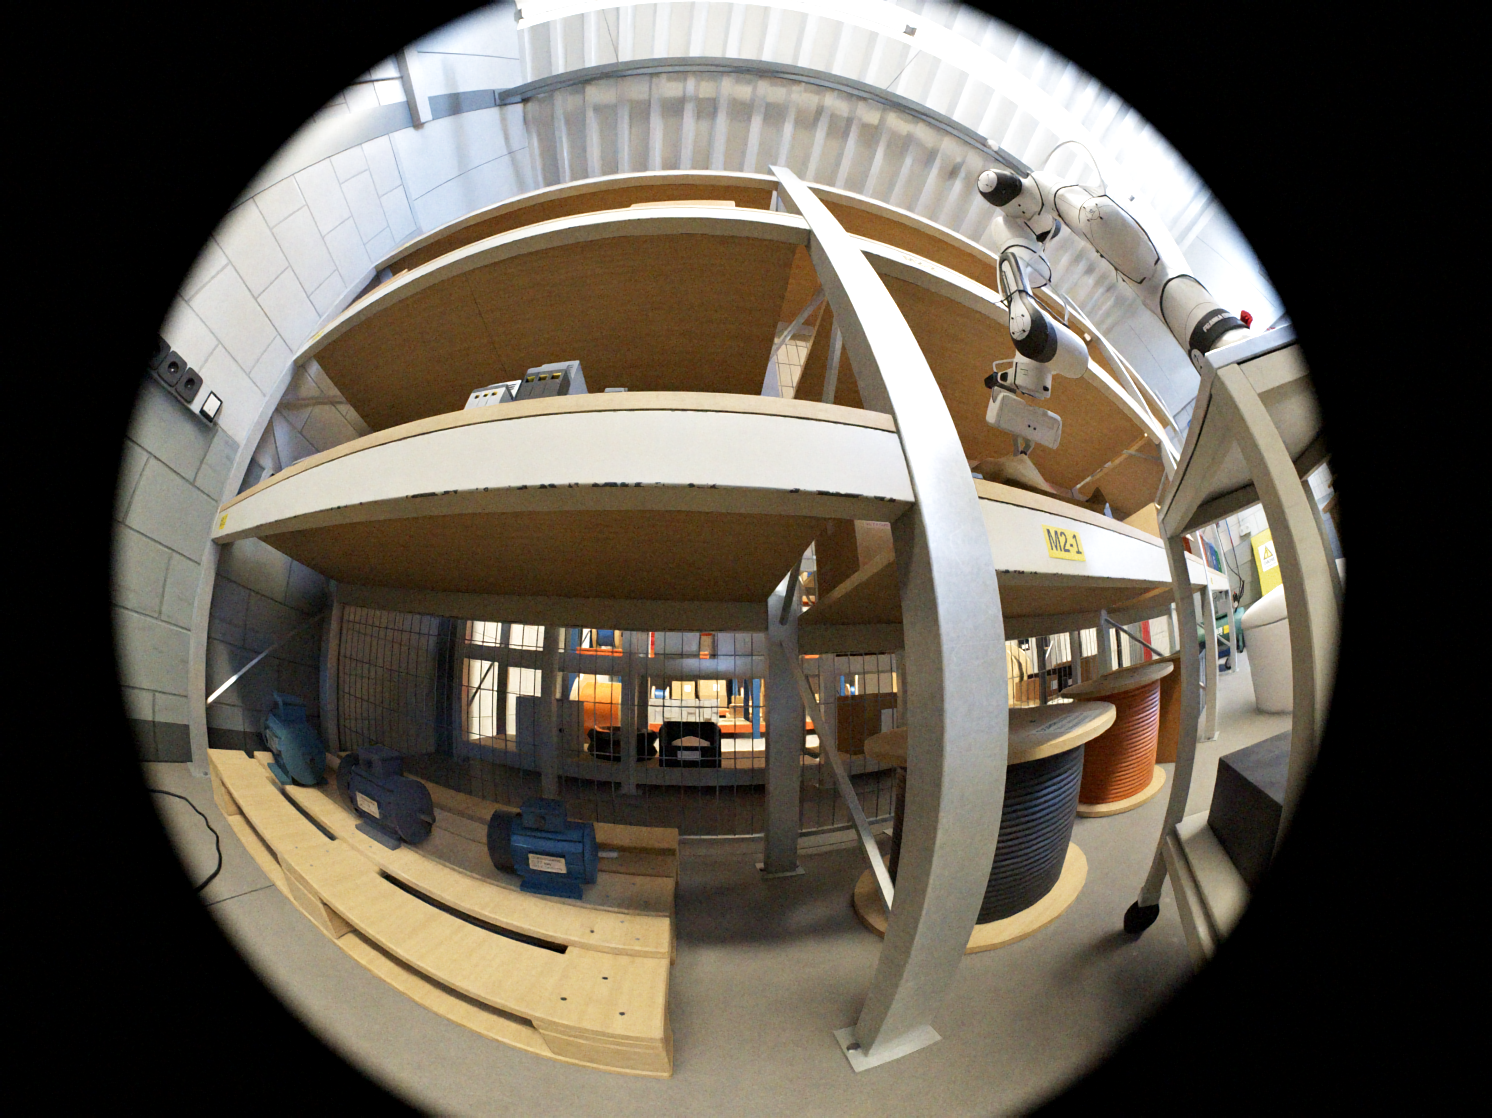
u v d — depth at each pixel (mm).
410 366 740
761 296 738
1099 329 1950
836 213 804
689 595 926
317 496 246
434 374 814
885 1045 106
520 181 1207
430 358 745
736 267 654
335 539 494
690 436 296
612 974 231
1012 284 345
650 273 660
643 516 506
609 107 807
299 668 626
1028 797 380
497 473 273
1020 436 529
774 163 1503
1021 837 358
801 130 1138
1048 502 326
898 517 327
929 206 1624
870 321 374
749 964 380
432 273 424
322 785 356
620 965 254
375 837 312
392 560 645
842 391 987
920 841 231
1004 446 1116
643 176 623
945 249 833
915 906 200
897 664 1109
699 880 740
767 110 959
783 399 317
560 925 319
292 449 539
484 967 161
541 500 293
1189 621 182
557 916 342
